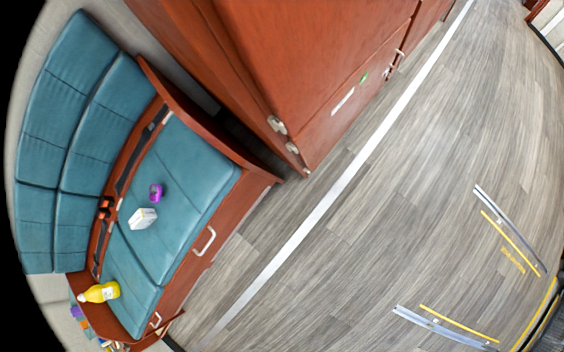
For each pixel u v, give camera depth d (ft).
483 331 2.329
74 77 0.548
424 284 2.682
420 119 3.255
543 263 2.559
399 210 2.948
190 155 1.536
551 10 2.686
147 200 1.444
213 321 2.484
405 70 3.463
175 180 1.521
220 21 0.370
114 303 1.108
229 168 1.530
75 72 0.535
